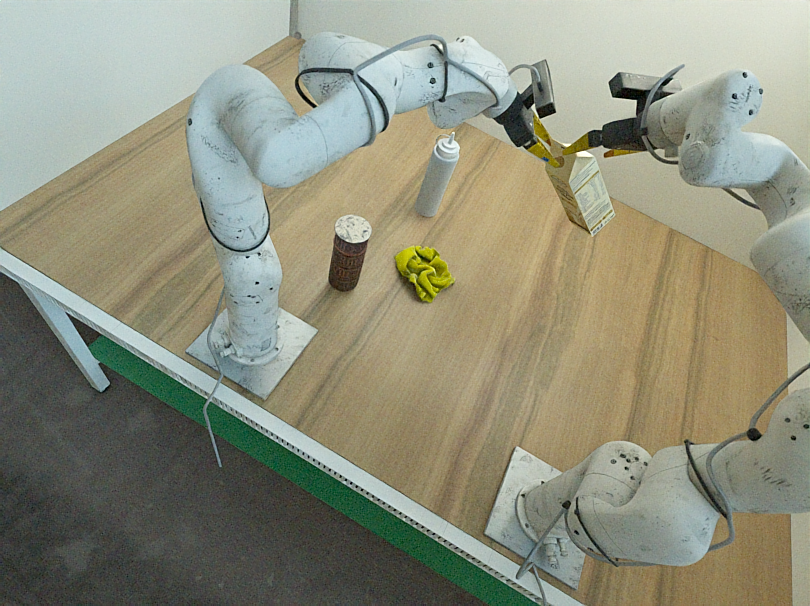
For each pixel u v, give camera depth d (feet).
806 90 3.987
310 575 5.228
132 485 5.334
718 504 1.992
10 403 5.523
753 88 2.073
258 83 1.922
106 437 5.544
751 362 4.462
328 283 3.923
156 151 4.310
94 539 4.990
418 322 3.903
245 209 2.214
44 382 5.727
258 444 5.130
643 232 5.181
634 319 4.442
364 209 4.471
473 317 4.052
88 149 4.062
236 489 5.538
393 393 3.511
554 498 2.848
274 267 2.681
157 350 3.317
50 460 5.296
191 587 4.944
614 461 2.449
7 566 4.719
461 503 3.181
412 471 3.228
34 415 5.508
